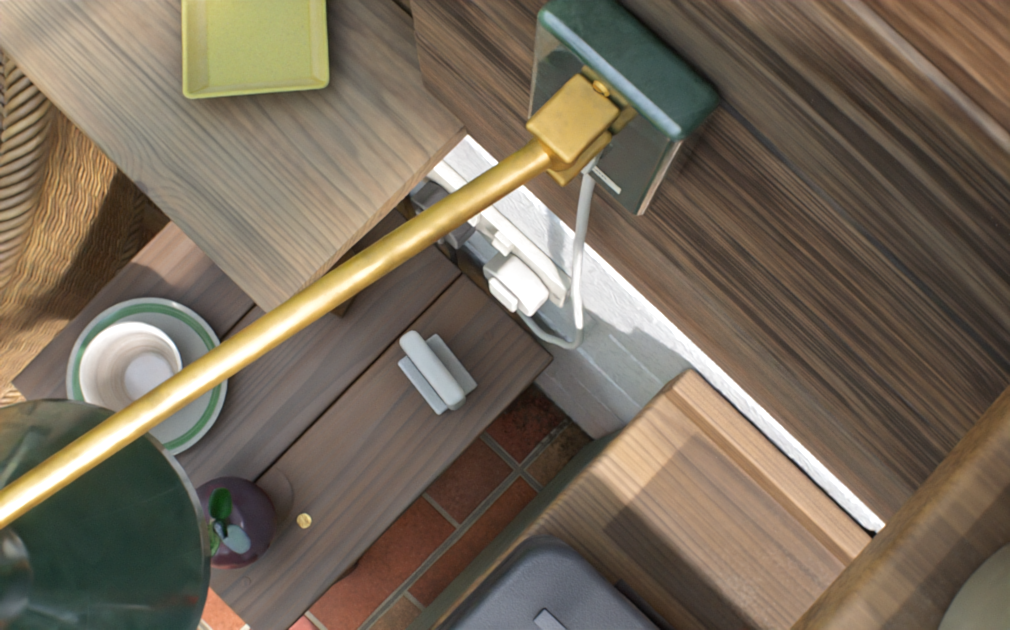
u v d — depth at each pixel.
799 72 0.350
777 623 0.817
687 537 0.825
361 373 1.137
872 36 0.302
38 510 0.502
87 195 1.189
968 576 0.267
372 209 0.748
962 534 0.268
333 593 1.696
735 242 0.533
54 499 0.511
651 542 0.824
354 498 1.120
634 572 0.822
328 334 1.140
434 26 0.622
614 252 0.722
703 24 0.375
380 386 1.133
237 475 1.123
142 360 1.122
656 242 0.630
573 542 0.824
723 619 0.817
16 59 0.762
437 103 0.756
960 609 0.255
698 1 0.364
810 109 0.364
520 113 0.632
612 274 0.774
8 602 0.467
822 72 0.338
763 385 0.699
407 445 1.126
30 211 0.978
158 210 1.492
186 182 0.750
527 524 1.253
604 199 0.642
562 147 0.410
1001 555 0.258
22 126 0.937
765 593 0.820
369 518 1.118
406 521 1.710
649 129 0.408
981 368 0.420
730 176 0.465
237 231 0.746
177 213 0.747
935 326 0.424
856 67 0.320
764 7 0.335
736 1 0.345
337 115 0.755
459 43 0.612
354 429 1.128
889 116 0.329
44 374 1.135
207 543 0.570
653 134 0.409
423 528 1.708
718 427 0.785
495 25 0.547
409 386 1.134
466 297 1.144
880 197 0.375
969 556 0.267
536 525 0.827
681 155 0.433
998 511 0.269
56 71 0.759
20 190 0.960
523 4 0.488
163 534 0.547
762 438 0.784
